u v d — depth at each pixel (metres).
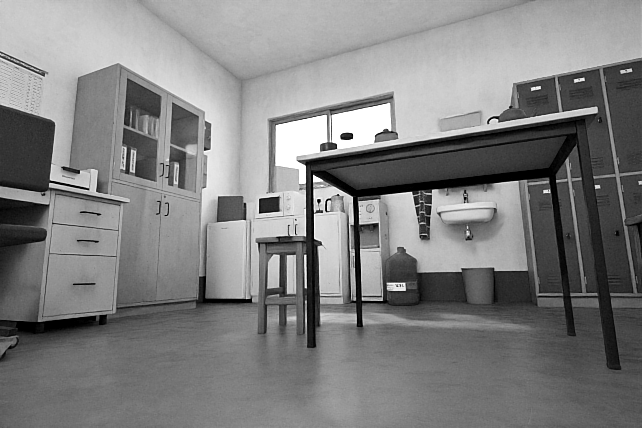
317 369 1.049
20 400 0.826
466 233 3.202
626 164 2.638
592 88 2.793
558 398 0.777
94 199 2.132
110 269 2.186
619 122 2.691
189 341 1.540
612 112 2.718
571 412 0.699
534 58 3.413
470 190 3.477
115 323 2.197
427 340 1.467
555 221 1.588
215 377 0.985
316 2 3.458
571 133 1.117
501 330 1.681
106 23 3.090
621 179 2.638
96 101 2.683
